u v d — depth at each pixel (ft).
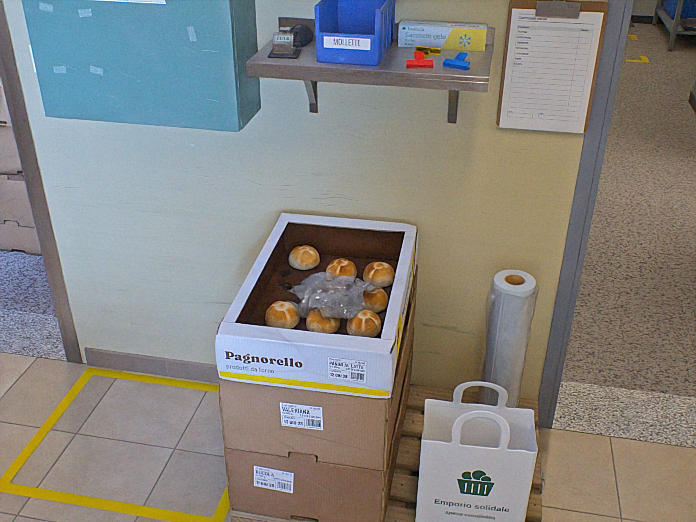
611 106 6.155
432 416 6.254
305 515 6.259
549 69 6.078
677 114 16.376
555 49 5.993
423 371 7.931
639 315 9.770
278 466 6.032
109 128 7.215
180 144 7.149
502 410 6.112
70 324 8.575
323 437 5.780
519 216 6.826
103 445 7.716
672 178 13.477
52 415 8.090
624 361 8.944
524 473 5.785
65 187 7.662
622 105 16.870
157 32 5.974
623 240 11.497
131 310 8.313
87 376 8.653
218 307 8.048
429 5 6.060
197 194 7.390
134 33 6.017
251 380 5.595
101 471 7.411
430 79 5.429
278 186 7.166
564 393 8.443
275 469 6.058
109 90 6.315
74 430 7.902
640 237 11.582
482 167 6.661
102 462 7.514
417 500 6.122
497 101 6.340
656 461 7.561
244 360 5.511
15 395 8.373
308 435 5.797
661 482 7.322
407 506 7.054
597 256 11.076
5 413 8.121
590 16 5.823
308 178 7.059
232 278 7.818
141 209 7.612
